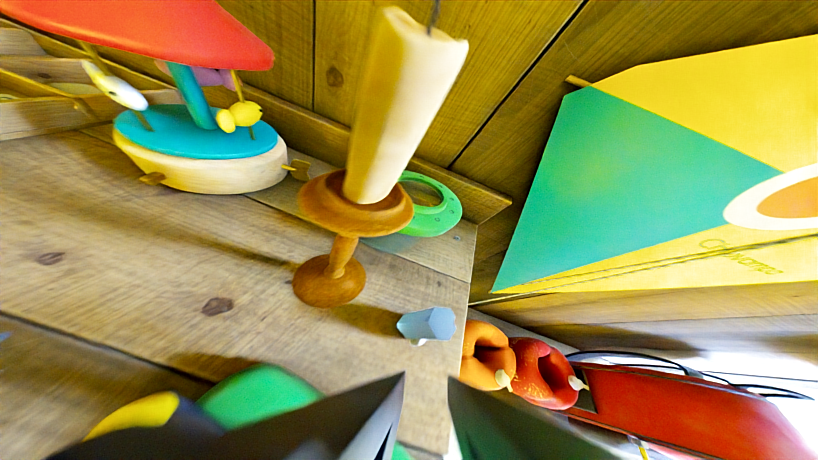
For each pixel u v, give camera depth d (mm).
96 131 196
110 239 139
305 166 206
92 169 169
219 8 118
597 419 429
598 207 200
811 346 334
